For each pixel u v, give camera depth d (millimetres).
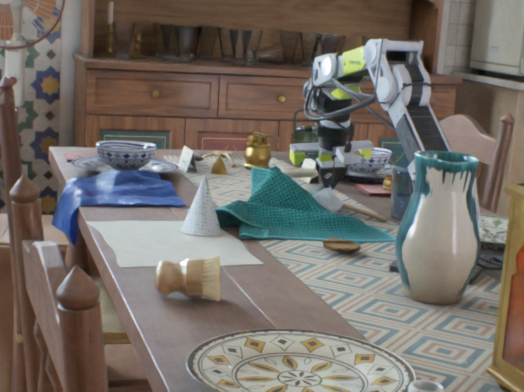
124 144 2248
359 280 1451
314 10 4442
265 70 3952
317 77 1853
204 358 1046
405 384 1002
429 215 1327
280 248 1611
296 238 1675
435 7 4300
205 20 4315
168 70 3845
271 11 4388
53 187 4294
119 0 4197
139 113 3871
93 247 1610
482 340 1216
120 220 1745
